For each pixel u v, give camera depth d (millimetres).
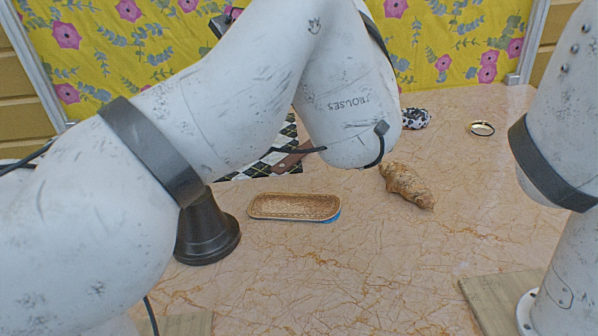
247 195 793
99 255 211
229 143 270
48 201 206
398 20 1025
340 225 702
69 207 206
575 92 280
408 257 630
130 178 234
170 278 628
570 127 291
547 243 635
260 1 269
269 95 262
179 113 262
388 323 536
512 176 785
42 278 209
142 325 547
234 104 260
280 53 257
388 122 336
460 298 561
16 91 1086
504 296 545
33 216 202
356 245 659
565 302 433
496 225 676
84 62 1007
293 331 536
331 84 312
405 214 714
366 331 529
